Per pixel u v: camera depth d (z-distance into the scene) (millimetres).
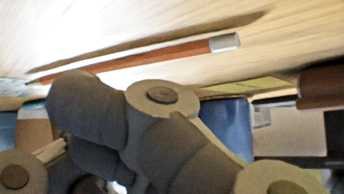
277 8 88
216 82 249
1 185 59
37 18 84
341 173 418
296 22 102
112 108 50
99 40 113
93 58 140
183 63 166
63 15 84
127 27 100
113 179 68
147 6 83
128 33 107
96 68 138
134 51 133
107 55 137
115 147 54
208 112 374
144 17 92
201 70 190
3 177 60
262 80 244
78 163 69
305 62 179
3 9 74
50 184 69
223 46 108
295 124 659
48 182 66
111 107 51
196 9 88
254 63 176
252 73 213
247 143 365
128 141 52
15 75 163
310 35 118
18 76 167
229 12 91
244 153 359
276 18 97
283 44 133
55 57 132
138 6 83
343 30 110
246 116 372
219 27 106
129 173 65
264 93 377
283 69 202
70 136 70
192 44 114
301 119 648
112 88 53
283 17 96
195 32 111
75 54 130
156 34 110
